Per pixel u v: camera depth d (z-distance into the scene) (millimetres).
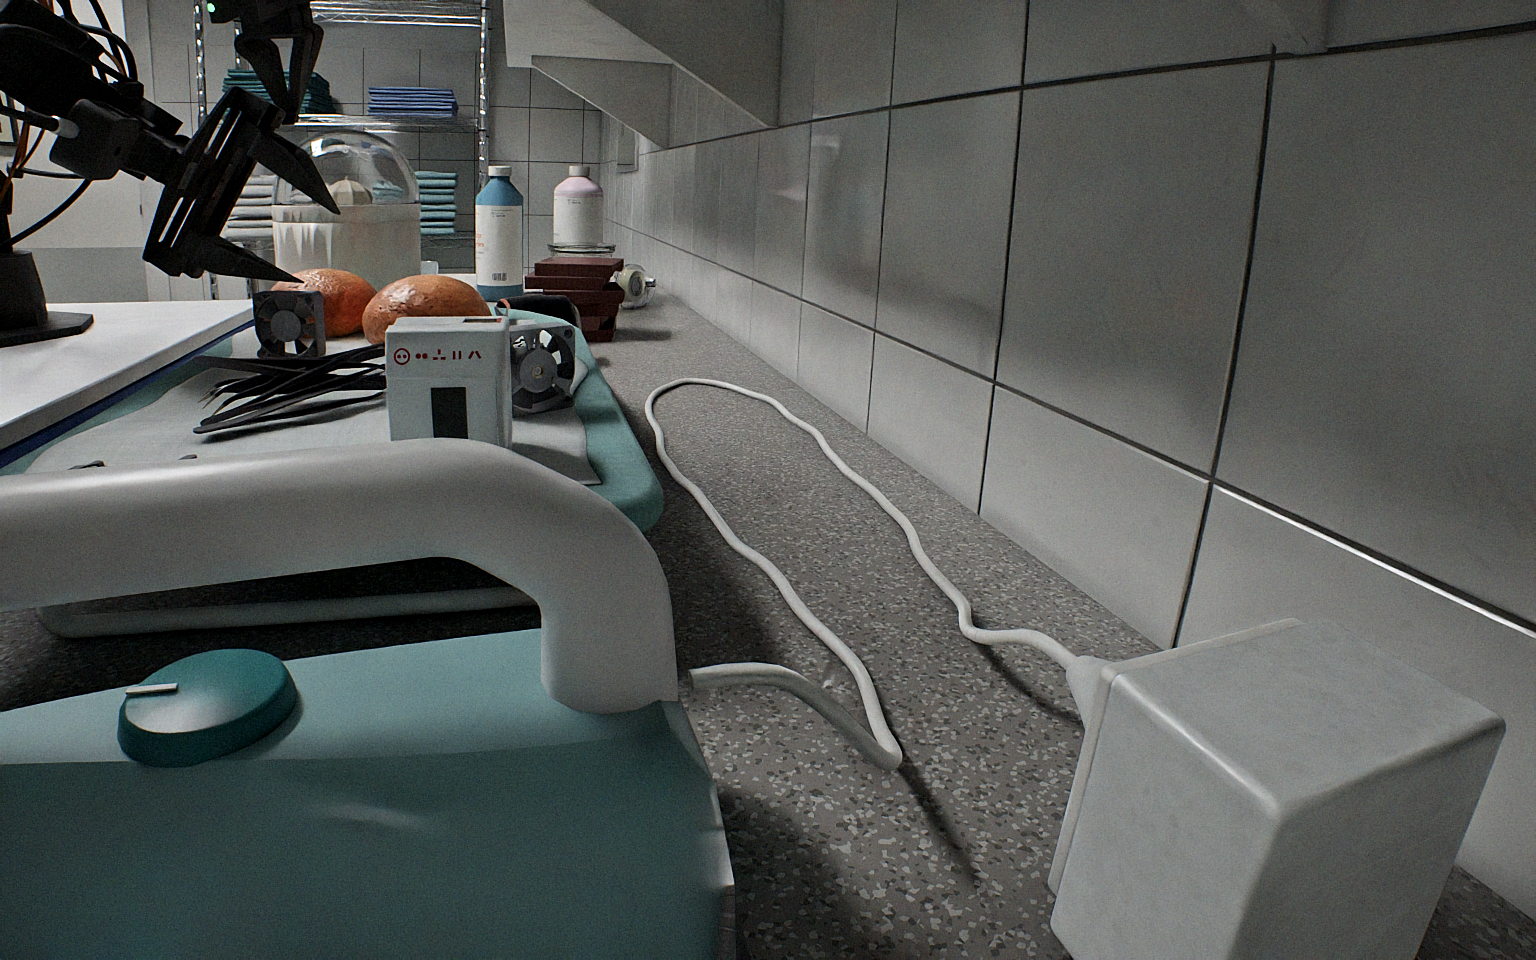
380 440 398
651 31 901
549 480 192
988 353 559
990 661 375
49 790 153
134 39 2329
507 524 181
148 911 149
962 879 243
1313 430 316
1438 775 168
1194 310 379
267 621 351
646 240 1950
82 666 306
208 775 161
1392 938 186
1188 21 367
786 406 810
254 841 156
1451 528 259
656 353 1027
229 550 160
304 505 165
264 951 153
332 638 352
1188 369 385
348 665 206
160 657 319
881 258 716
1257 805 153
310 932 155
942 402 623
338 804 163
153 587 160
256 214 2333
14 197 3318
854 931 222
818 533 513
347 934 157
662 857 179
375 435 405
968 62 563
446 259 2885
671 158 1630
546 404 471
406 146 2735
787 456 658
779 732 316
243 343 604
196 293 2604
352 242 810
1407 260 272
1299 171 316
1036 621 414
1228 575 362
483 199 1340
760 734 314
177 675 181
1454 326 256
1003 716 332
